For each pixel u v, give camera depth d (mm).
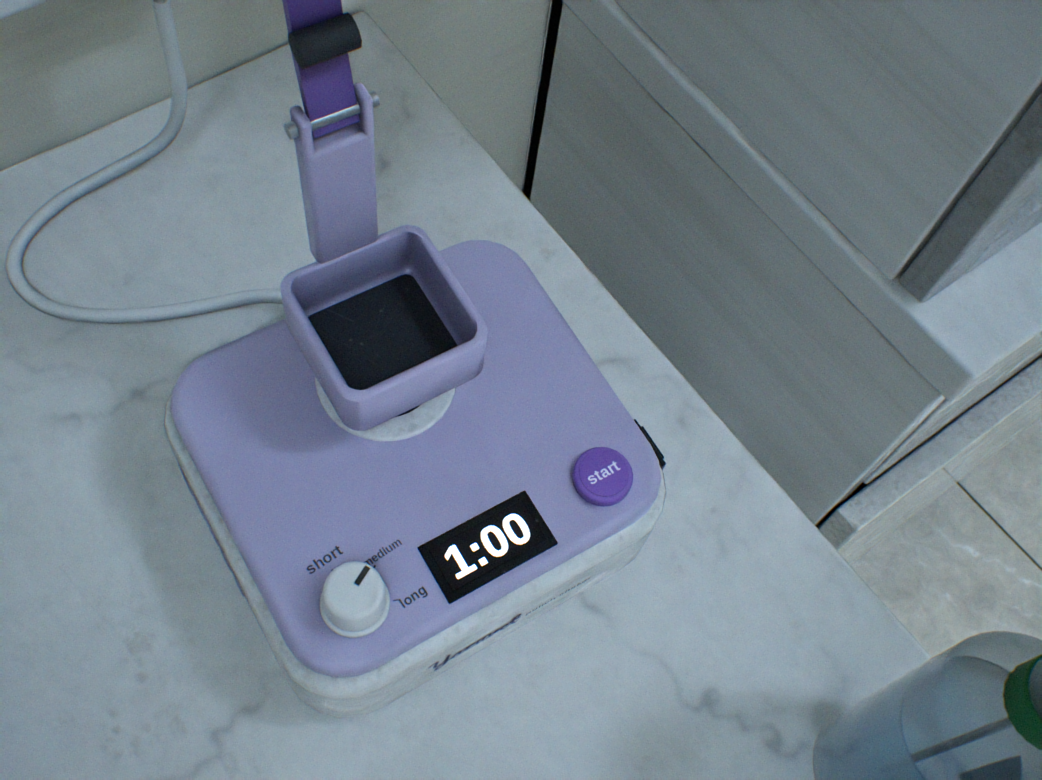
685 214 649
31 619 407
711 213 627
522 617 398
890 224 516
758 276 621
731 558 444
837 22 479
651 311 742
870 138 498
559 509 382
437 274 368
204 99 519
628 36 598
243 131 513
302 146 309
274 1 516
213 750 393
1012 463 1484
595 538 380
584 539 379
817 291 585
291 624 355
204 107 517
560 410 399
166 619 411
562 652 421
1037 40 408
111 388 450
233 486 374
